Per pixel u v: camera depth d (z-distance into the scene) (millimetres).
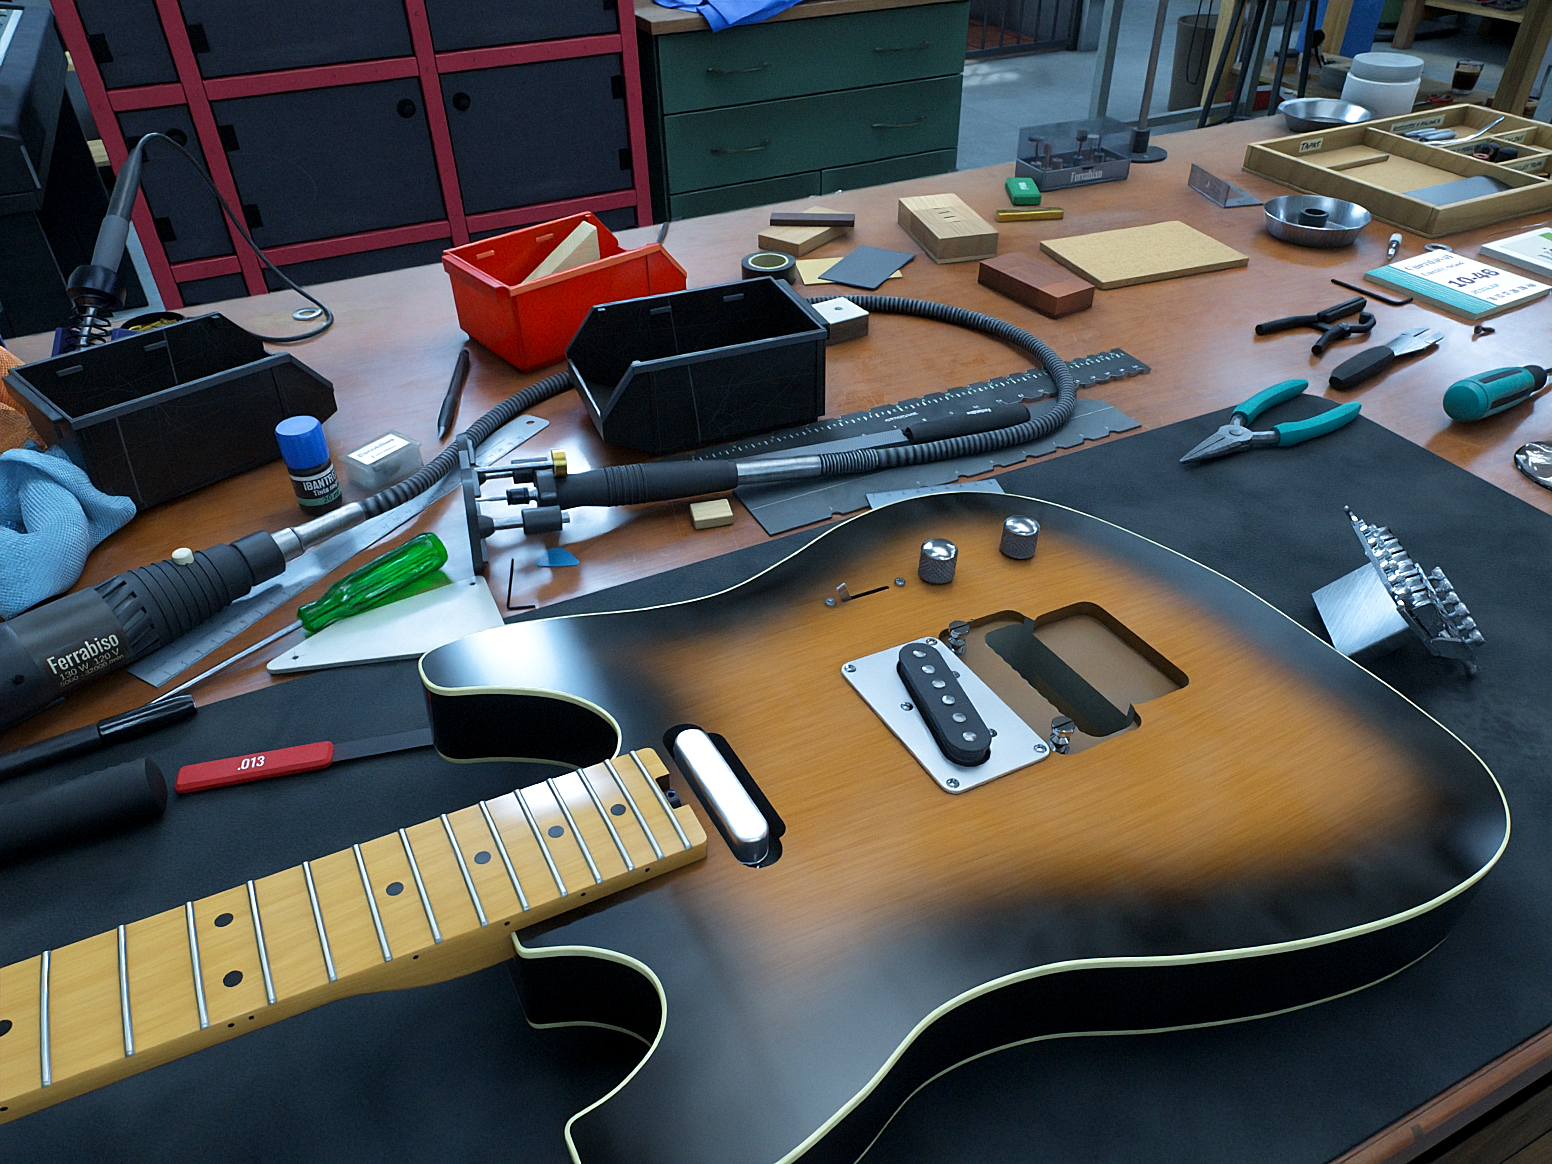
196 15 1698
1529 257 1019
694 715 469
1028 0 5344
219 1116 400
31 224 1795
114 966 349
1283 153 1266
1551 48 3992
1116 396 833
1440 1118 396
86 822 492
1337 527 685
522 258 939
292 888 377
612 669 492
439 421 802
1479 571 647
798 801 431
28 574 629
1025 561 577
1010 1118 394
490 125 1971
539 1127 394
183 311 991
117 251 827
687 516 712
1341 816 437
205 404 720
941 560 546
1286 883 408
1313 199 1122
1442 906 409
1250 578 645
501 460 773
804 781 440
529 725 491
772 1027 351
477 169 2002
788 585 551
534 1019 392
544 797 416
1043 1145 386
